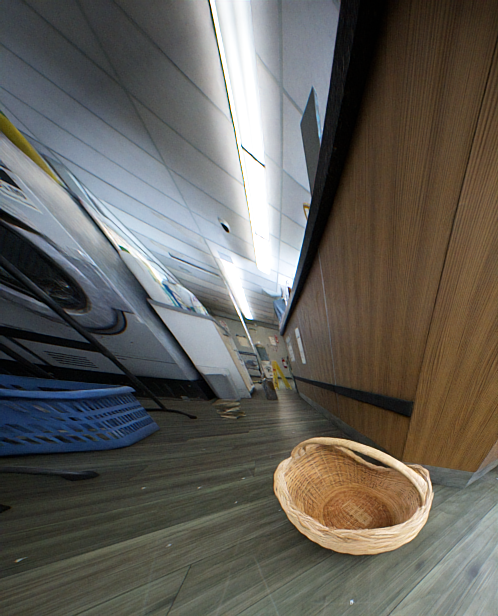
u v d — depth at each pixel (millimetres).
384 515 466
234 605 287
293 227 2477
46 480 564
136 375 1578
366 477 558
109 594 306
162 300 1635
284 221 2415
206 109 1700
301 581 320
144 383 1638
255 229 2495
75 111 2002
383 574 338
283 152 1807
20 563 357
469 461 533
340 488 566
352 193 435
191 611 281
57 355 1398
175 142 1946
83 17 1553
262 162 1819
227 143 1841
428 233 305
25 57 1824
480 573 350
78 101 1933
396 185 336
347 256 518
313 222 580
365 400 679
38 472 528
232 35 1351
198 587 309
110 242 1710
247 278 3863
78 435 692
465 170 252
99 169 2419
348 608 287
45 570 344
